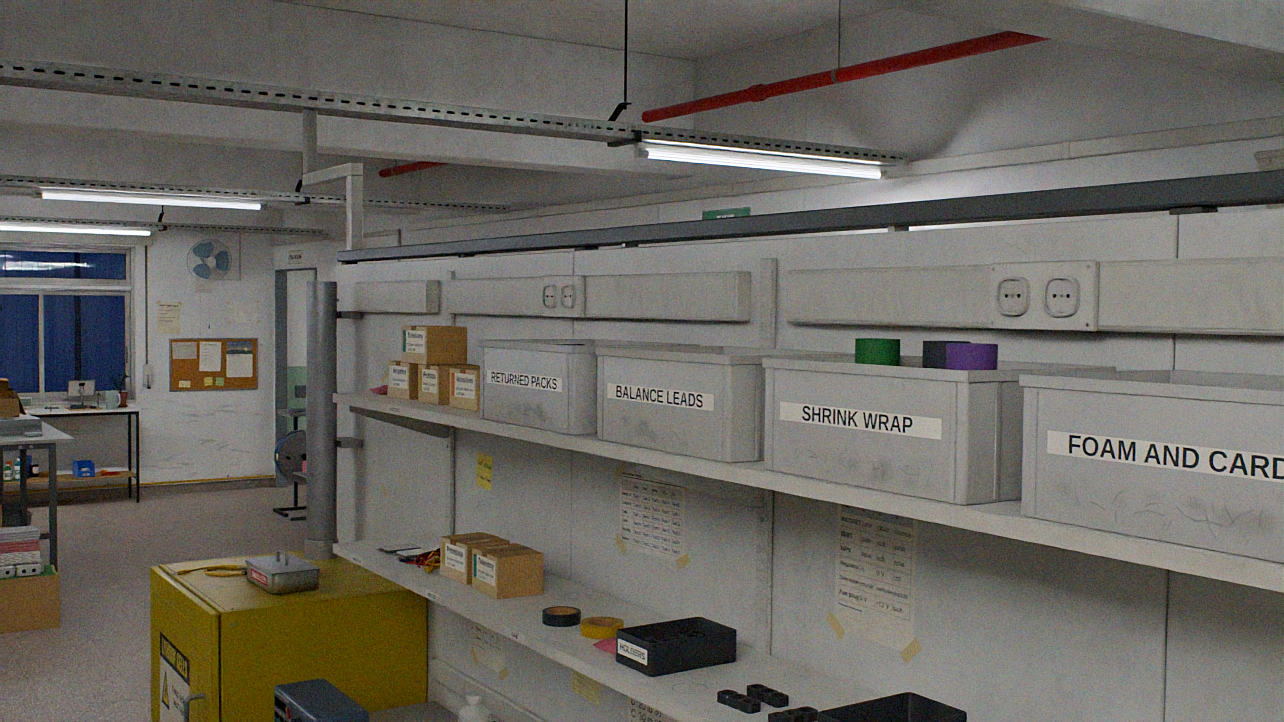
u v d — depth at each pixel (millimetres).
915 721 1618
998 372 1319
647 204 6881
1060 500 1201
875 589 1790
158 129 5106
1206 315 1329
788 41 5928
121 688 6001
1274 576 1014
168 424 12034
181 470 12118
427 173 9391
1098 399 1164
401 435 3224
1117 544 1136
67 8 4903
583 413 1978
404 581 2505
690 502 2168
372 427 3389
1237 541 1053
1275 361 1300
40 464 11434
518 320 2684
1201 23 3082
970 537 1645
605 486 2399
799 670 1892
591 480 2442
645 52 6364
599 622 2114
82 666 6354
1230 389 1054
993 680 1617
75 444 11589
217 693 2821
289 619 2903
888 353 1559
